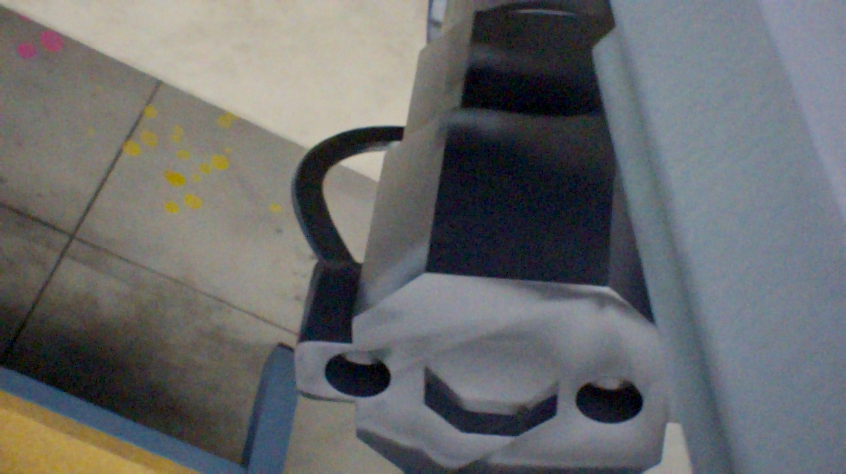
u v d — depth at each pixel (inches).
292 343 69.58
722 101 2.20
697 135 2.20
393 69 14.33
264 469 65.17
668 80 2.33
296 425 72.67
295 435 73.08
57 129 63.78
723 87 2.22
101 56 61.41
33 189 65.79
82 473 63.52
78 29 14.41
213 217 65.71
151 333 70.07
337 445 73.20
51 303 69.58
